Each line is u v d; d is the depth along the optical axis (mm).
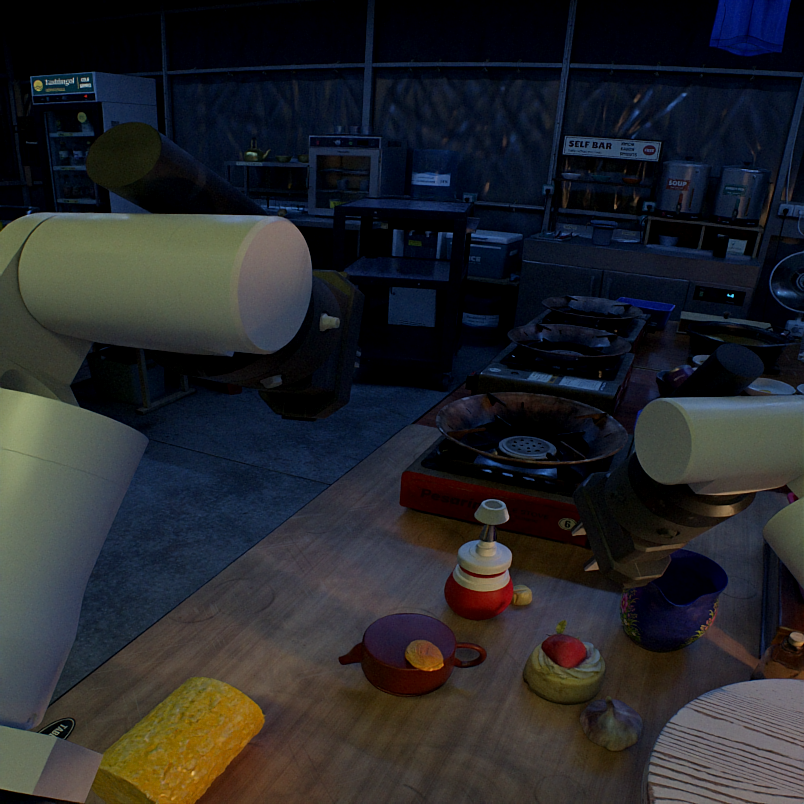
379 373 3561
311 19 3999
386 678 608
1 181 5347
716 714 526
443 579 826
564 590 811
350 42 3981
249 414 2963
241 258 228
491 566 706
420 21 3770
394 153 3931
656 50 3387
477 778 543
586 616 763
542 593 804
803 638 602
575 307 1958
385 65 3921
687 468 378
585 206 3912
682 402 390
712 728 512
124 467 233
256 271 238
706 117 3449
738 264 3123
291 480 2407
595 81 3564
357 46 3979
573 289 3507
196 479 2375
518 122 3849
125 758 464
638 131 3615
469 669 675
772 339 1897
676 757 483
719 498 435
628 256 3319
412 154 4185
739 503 441
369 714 610
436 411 1401
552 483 936
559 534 896
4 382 243
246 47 4259
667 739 501
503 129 3895
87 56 4756
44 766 171
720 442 376
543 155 3865
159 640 690
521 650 705
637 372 1712
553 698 628
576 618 760
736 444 378
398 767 552
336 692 635
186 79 4515
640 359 1824
